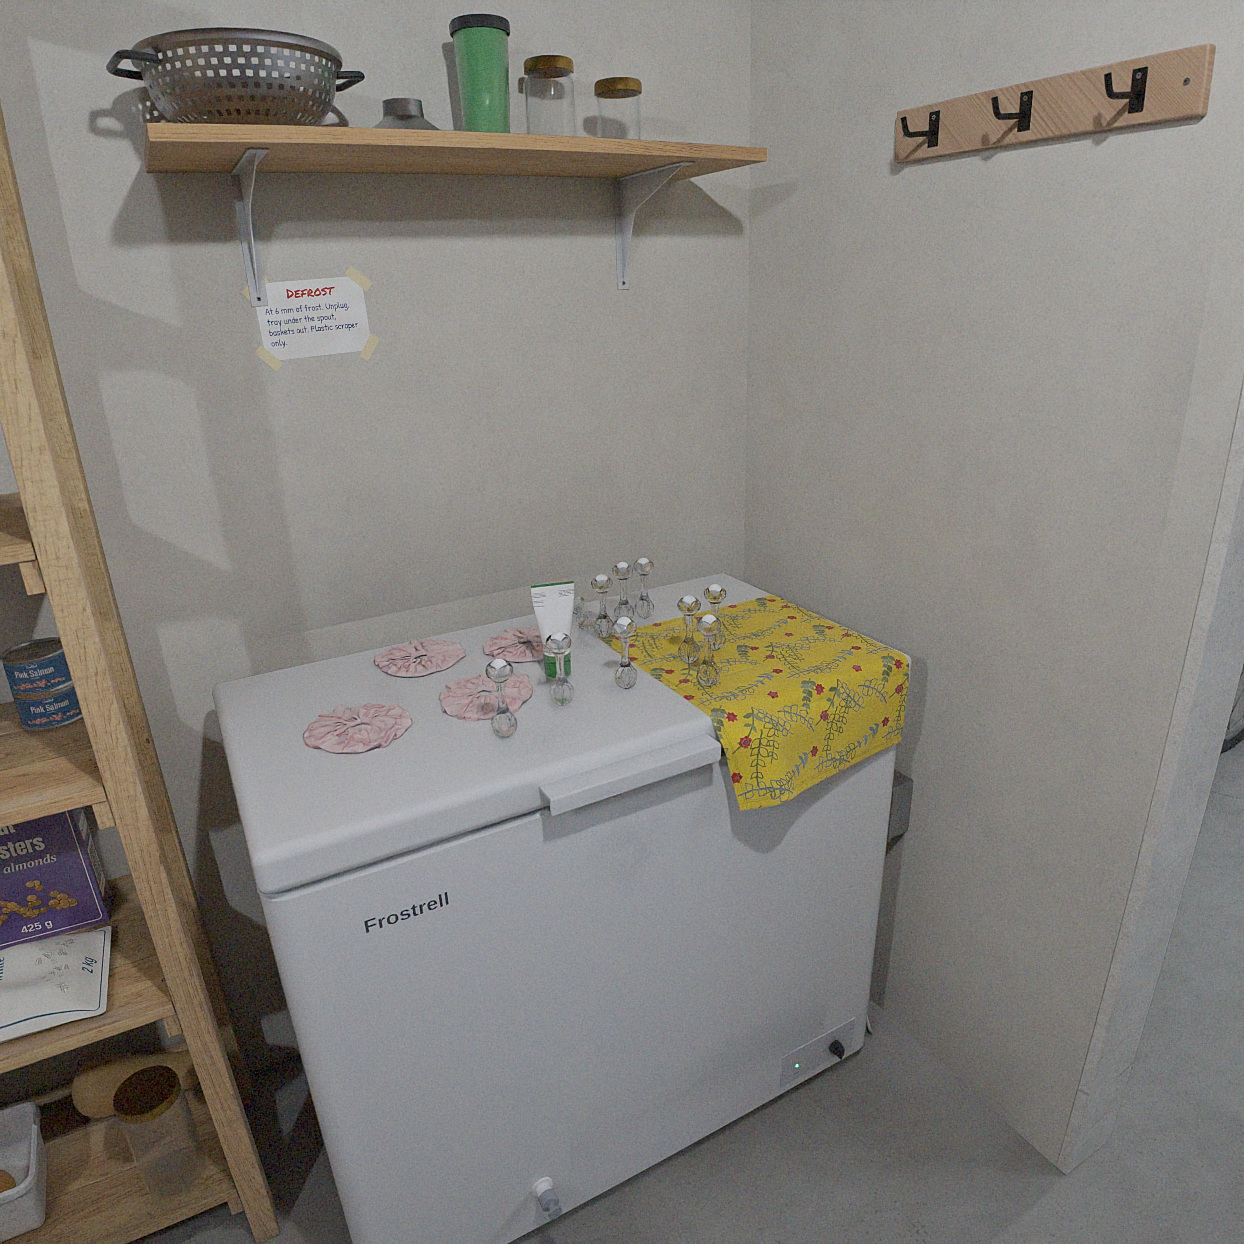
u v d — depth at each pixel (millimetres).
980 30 1080
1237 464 927
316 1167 1420
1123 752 1125
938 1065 1573
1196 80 860
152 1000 1109
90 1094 1316
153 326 1163
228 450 1261
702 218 1521
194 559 1284
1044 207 1062
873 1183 1363
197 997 1117
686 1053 1313
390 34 1191
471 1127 1137
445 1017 1055
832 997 1463
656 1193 1364
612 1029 1212
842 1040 1520
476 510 1484
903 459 1364
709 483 1707
